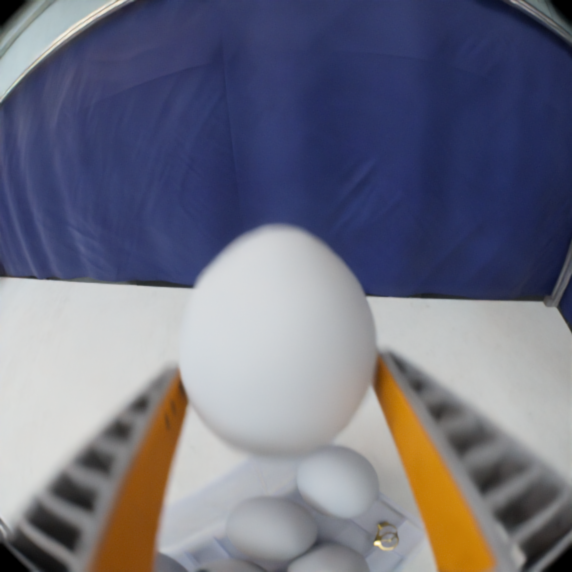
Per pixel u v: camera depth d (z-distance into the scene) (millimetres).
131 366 366
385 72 271
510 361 321
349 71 281
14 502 126
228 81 309
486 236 377
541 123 239
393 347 376
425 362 348
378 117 312
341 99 306
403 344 378
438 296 541
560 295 373
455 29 202
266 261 68
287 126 335
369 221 402
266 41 267
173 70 296
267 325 62
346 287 72
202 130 350
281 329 61
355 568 114
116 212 453
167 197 422
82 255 536
